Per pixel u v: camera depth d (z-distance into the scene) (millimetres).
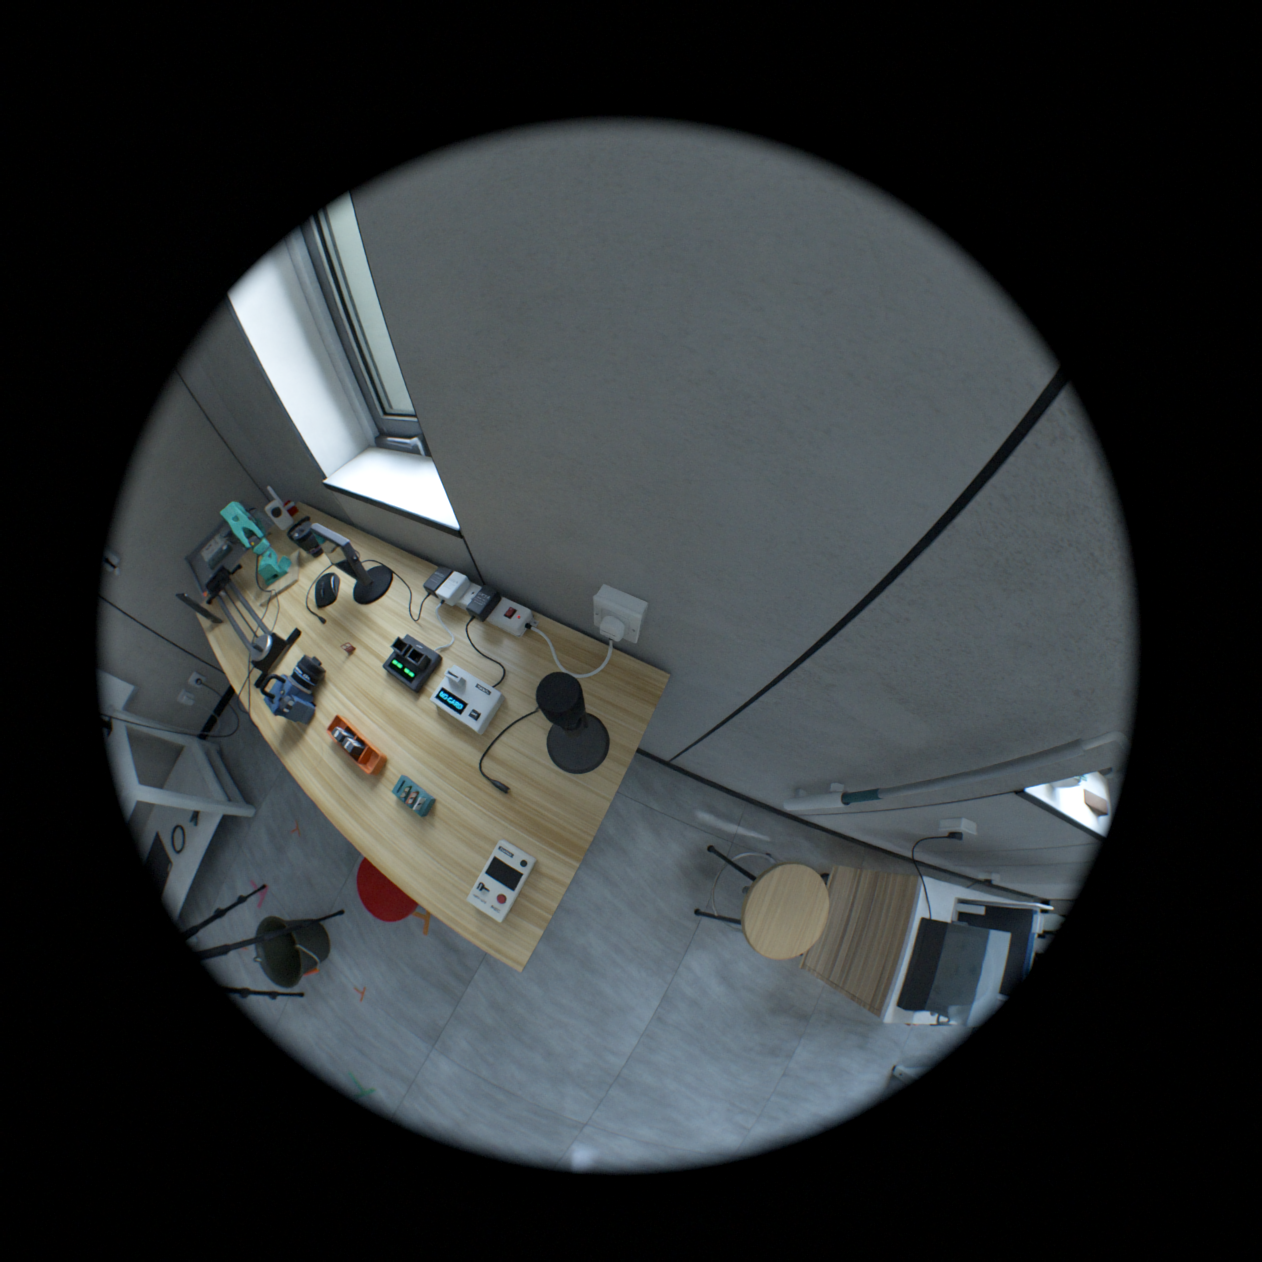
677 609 475
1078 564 122
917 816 669
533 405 290
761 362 177
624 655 638
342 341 469
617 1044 780
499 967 921
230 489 980
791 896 750
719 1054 746
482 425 337
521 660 621
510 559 576
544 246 150
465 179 102
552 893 426
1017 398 93
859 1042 691
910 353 119
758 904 744
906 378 133
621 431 280
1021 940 308
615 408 262
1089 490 87
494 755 530
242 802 1003
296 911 867
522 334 224
